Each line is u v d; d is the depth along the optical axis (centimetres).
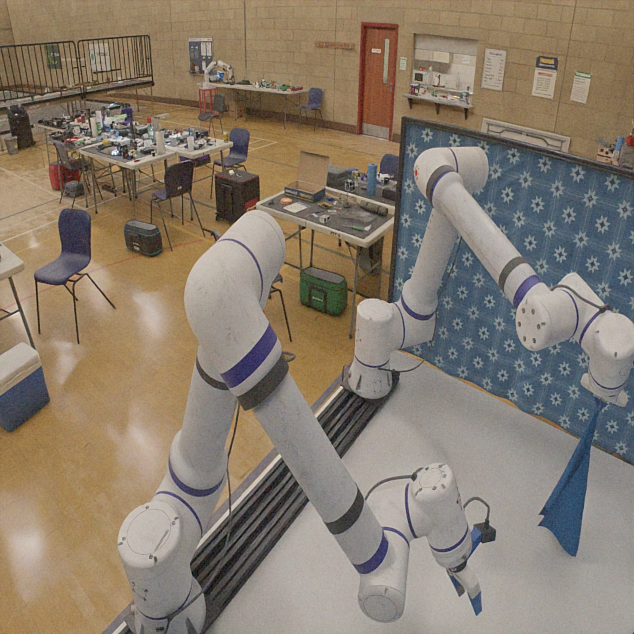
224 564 122.7
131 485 245.8
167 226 556.0
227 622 113.7
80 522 223.6
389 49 930.8
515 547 132.4
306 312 401.0
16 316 381.4
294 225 564.6
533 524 138.8
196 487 102.8
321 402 308.7
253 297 71.0
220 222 568.2
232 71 1215.7
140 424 284.5
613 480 152.1
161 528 96.3
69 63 1769.1
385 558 81.8
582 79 715.5
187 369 332.0
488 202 166.6
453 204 120.8
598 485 150.5
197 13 1225.3
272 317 392.9
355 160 837.9
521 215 159.7
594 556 128.5
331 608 118.1
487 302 180.5
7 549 206.8
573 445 166.5
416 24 868.1
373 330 169.7
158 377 323.1
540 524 129.3
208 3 1187.9
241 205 537.6
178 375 326.0
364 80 992.6
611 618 113.1
